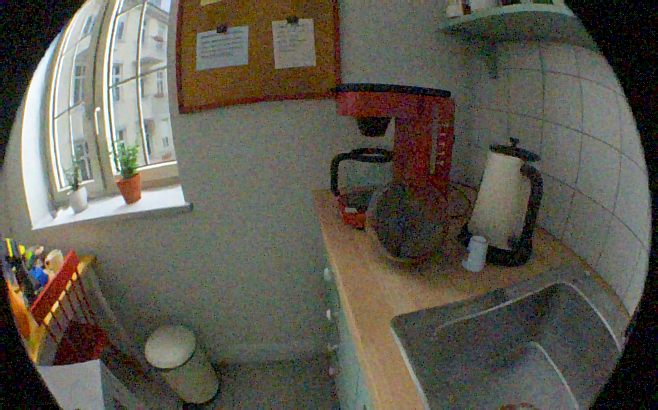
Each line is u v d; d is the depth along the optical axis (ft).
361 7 2.031
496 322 1.173
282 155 2.636
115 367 3.254
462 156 2.924
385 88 1.495
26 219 2.129
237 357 3.833
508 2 0.974
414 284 1.370
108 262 2.816
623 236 0.824
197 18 1.800
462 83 2.513
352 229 1.982
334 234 1.920
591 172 1.173
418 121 1.699
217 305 3.361
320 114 2.508
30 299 1.061
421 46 2.284
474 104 2.590
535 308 1.236
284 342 3.863
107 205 2.798
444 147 1.722
